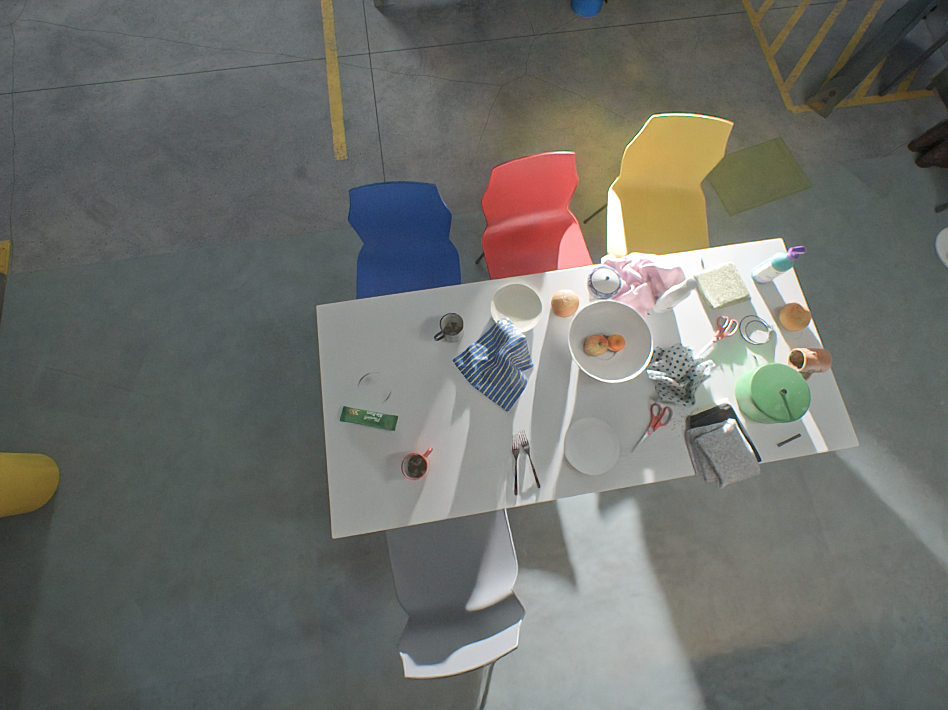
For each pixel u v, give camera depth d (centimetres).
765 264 142.8
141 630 182.7
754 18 277.9
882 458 207.2
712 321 146.2
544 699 179.0
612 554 193.9
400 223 170.4
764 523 198.5
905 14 249.2
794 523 198.8
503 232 182.9
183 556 190.4
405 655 121.1
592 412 137.4
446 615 140.7
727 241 235.9
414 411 136.5
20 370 210.3
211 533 193.0
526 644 184.1
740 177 246.3
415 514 128.6
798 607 189.7
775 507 200.4
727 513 199.3
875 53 239.3
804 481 203.7
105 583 187.1
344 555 191.7
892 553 196.2
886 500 202.2
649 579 191.5
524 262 181.3
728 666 183.4
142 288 222.5
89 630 182.4
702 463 132.0
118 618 183.7
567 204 179.3
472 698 178.6
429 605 144.8
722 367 142.1
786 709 179.7
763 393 131.1
